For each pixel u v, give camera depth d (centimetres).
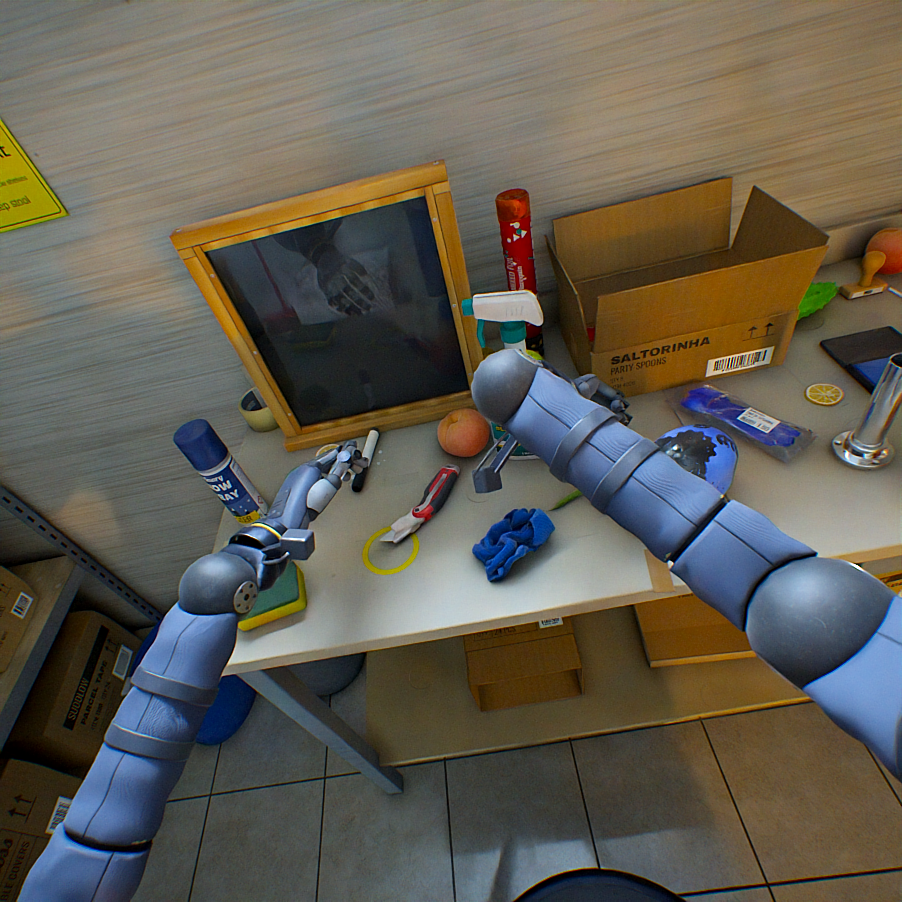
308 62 73.8
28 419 112.5
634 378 84.4
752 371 85.4
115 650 157.4
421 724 124.1
